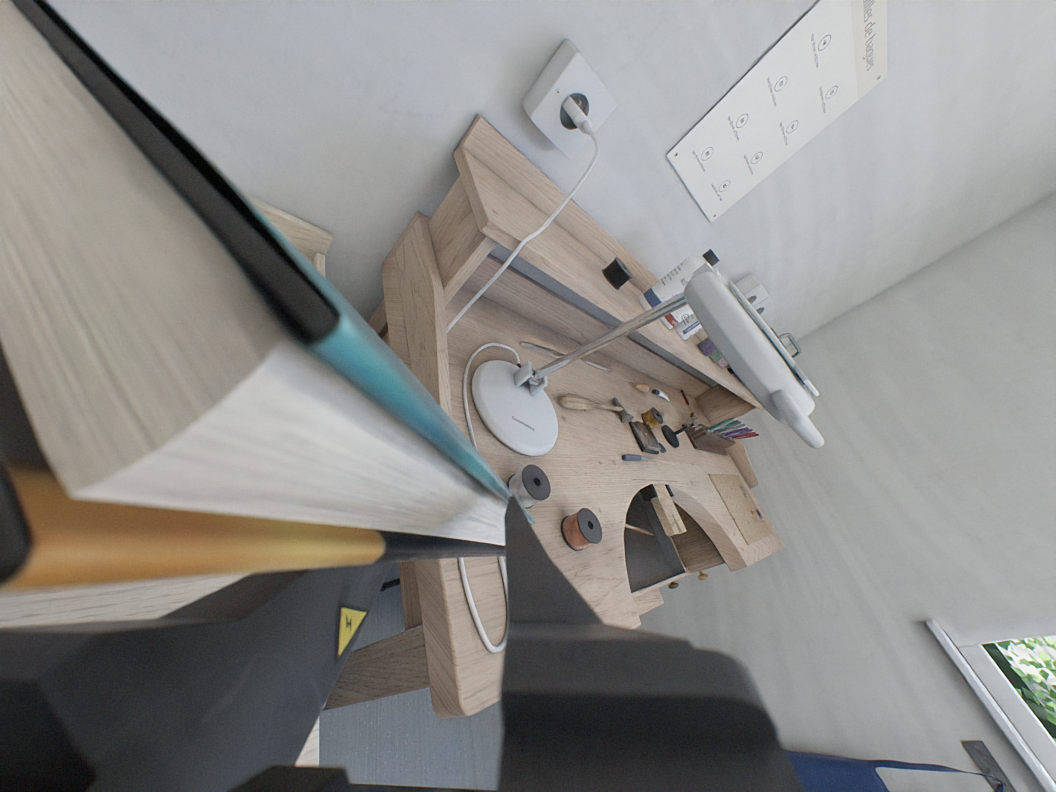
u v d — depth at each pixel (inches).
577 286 20.68
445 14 15.19
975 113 27.24
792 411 9.39
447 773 40.41
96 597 9.62
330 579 3.42
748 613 50.65
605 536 21.73
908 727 39.14
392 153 18.85
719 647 52.25
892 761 38.14
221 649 2.46
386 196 20.52
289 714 3.00
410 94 17.05
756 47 19.46
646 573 35.96
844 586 44.55
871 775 38.75
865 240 36.74
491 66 17.03
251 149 17.11
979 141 29.74
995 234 41.36
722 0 17.38
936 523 40.43
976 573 37.93
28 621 8.75
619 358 40.91
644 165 23.31
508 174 20.76
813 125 24.09
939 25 21.16
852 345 48.25
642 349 40.67
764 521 46.26
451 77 16.96
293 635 3.02
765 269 36.12
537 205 22.86
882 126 25.89
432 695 12.61
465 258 17.77
